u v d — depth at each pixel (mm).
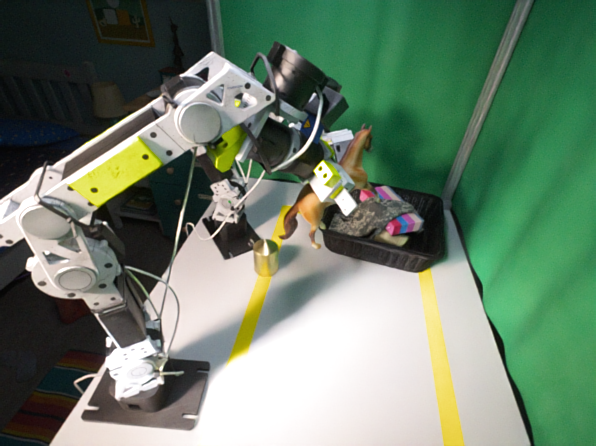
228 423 594
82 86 1907
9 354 1429
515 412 625
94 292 403
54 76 1895
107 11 1655
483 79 935
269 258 835
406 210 921
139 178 334
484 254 877
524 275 679
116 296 420
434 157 1103
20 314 1612
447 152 1085
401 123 1055
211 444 567
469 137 1005
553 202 621
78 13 1700
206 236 997
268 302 810
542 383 595
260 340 727
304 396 635
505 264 762
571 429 505
